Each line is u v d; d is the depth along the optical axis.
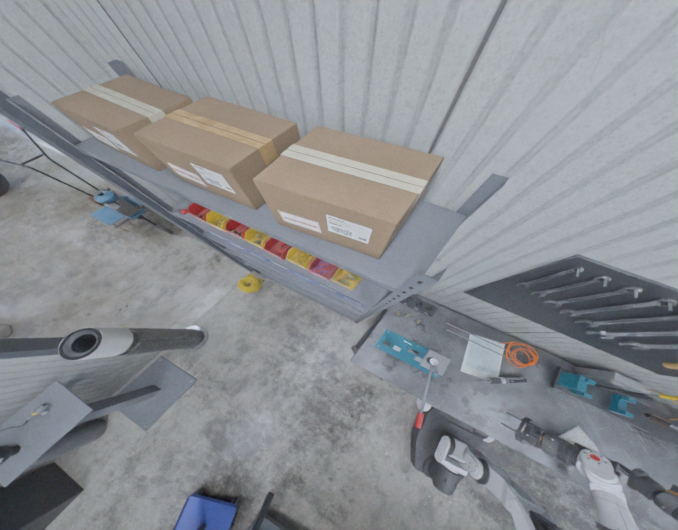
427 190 0.598
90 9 0.573
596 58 0.274
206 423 1.807
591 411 1.129
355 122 0.512
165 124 0.502
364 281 0.923
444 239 0.544
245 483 1.640
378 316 2.013
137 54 0.643
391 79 0.398
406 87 0.399
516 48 0.297
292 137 0.522
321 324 2.171
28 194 2.956
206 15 0.448
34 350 1.155
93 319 2.195
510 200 0.508
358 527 1.536
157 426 1.798
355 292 0.901
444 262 0.908
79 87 0.735
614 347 0.871
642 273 0.520
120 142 0.576
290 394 1.900
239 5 0.404
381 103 0.445
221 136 0.482
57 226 2.715
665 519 0.951
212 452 1.722
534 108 0.343
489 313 1.179
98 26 0.614
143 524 1.543
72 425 1.167
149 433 1.777
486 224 0.610
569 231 0.510
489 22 0.287
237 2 0.401
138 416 1.821
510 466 1.683
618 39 0.255
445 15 0.299
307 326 2.163
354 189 0.384
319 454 1.716
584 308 0.731
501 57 0.310
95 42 0.681
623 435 1.084
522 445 1.066
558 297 0.743
